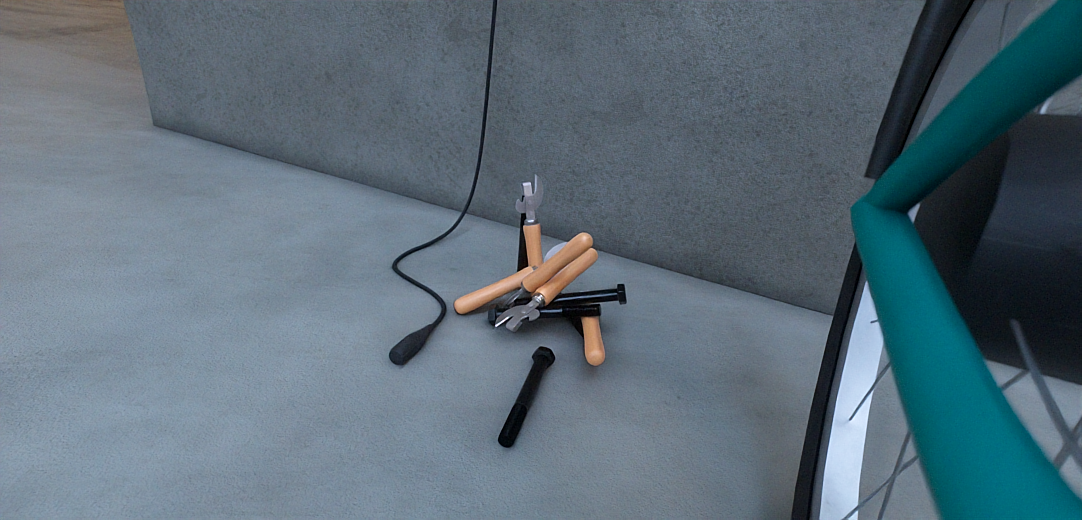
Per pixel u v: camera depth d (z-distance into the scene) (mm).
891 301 190
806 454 498
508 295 809
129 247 817
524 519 492
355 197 1056
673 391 663
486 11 891
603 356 638
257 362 632
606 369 685
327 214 980
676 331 775
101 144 1150
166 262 792
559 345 717
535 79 900
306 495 490
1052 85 166
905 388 159
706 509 522
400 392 613
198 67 1169
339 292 771
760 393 677
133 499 475
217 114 1197
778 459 586
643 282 886
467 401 612
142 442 523
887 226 229
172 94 1226
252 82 1128
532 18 867
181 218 910
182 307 705
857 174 774
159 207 936
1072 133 218
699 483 548
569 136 913
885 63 717
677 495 532
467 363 667
